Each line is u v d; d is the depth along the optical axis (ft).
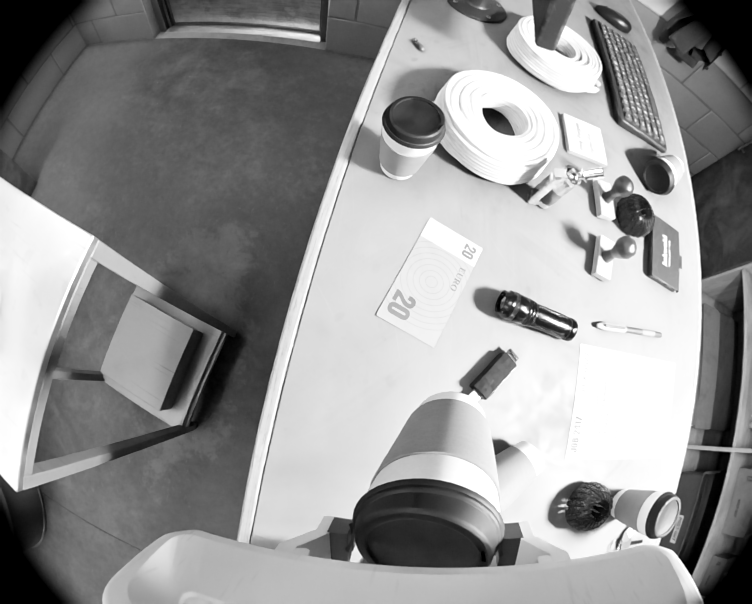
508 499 1.188
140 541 3.584
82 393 3.789
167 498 3.775
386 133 1.224
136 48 4.655
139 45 4.673
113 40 4.582
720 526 3.083
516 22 1.859
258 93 4.777
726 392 4.557
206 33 4.868
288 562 0.382
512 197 1.591
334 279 1.420
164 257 4.241
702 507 4.316
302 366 1.354
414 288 1.455
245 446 4.049
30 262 1.142
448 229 1.515
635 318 1.600
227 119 4.646
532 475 1.237
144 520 3.658
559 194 1.445
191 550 0.370
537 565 0.362
